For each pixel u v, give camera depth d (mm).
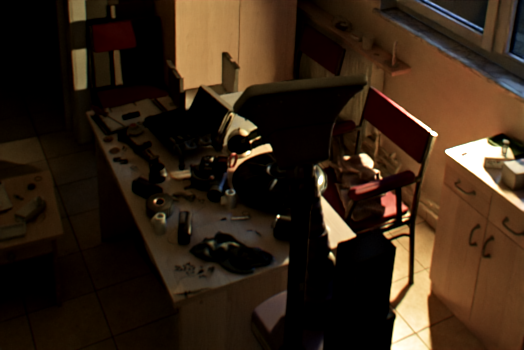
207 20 4025
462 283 3084
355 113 4122
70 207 3751
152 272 3336
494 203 2833
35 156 4178
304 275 1874
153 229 2522
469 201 2969
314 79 1681
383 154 4105
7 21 6061
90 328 2999
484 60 3393
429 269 3476
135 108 3302
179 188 2761
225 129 3014
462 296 3097
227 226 2563
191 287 2267
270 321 2114
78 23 4050
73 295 3168
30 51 5528
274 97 1645
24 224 2956
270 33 4290
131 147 3014
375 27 4033
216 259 2385
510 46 3309
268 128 1744
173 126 3019
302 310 1920
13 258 2881
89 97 4244
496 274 2879
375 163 4136
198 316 2305
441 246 3184
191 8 3944
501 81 3184
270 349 2047
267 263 2382
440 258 3202
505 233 2800
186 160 2947
